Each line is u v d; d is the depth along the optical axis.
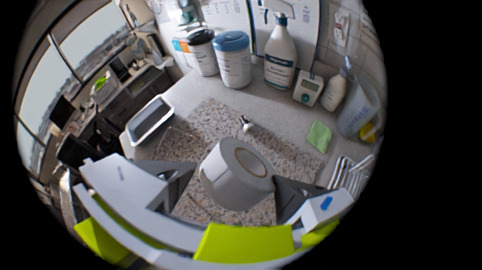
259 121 0.302
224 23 0.419
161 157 0.314
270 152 0.235
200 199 0.210
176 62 1.130
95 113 0.996
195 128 0.349
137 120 0.427
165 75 1.541
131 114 1.400
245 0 0.283
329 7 0.100
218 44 0.307
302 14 0.181
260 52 0.398
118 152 1.476
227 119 0.336
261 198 0.066
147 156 0.327
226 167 0.080
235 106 0.361
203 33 0.383
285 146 0.228
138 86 1.488
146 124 0.422
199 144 0.312
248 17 0.328
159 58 1.001
